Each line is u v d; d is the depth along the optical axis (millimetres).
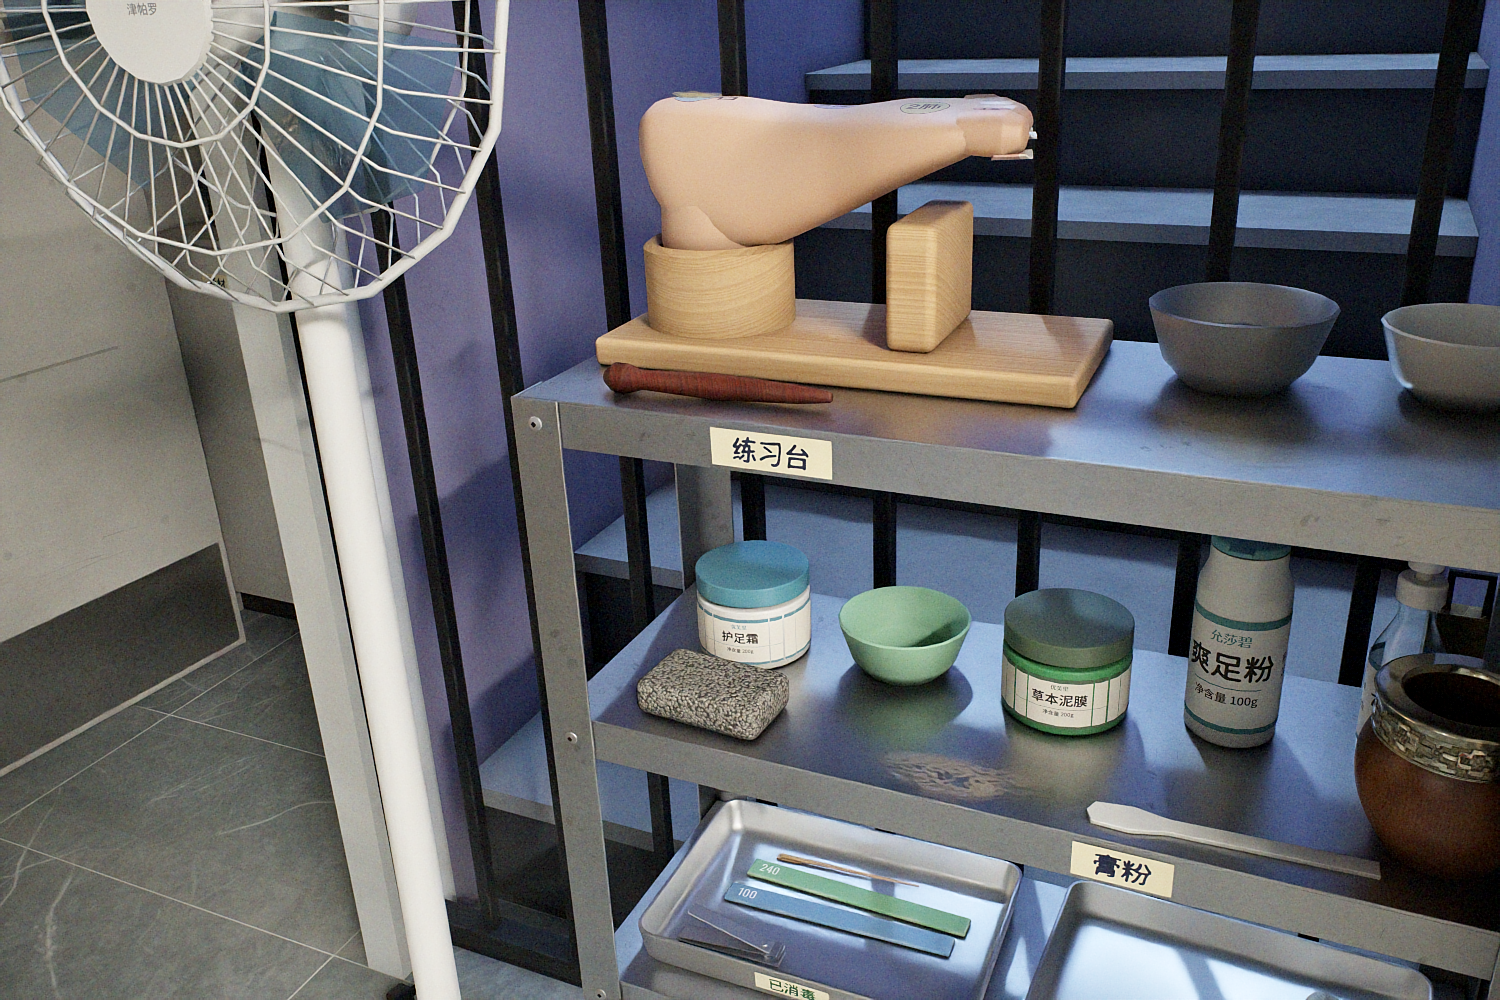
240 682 2011
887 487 661
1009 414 677
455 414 1350
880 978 889
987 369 694
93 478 1831
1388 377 709
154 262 793
